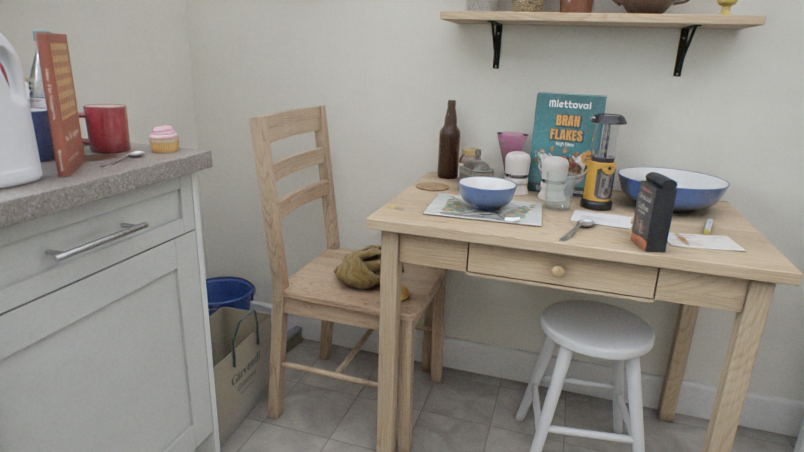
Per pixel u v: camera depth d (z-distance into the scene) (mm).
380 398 1482
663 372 1805
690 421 1775
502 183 1443
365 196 1950
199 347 1324
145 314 1143
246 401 1702
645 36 1541
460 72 1725
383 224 1295
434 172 1836
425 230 1267
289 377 1933
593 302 1573
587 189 1451
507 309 1910
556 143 1560
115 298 1048
